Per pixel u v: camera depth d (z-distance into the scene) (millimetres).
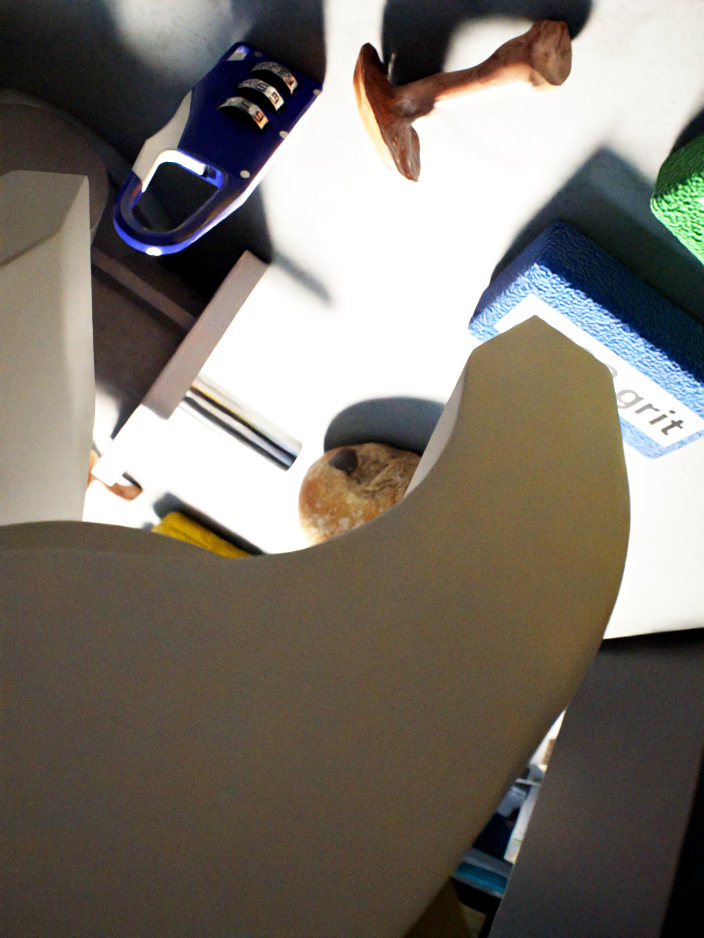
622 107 177
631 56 165
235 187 187
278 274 296
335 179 241
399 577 69
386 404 342
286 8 194
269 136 196
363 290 283
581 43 168
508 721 62
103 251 275
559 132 192
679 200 169
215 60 219
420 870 53
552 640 68
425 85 180
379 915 50
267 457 324
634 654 444
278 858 51
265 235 280
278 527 535
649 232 205
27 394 108
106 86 246
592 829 391
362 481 367
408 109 182
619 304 210
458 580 70
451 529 74
